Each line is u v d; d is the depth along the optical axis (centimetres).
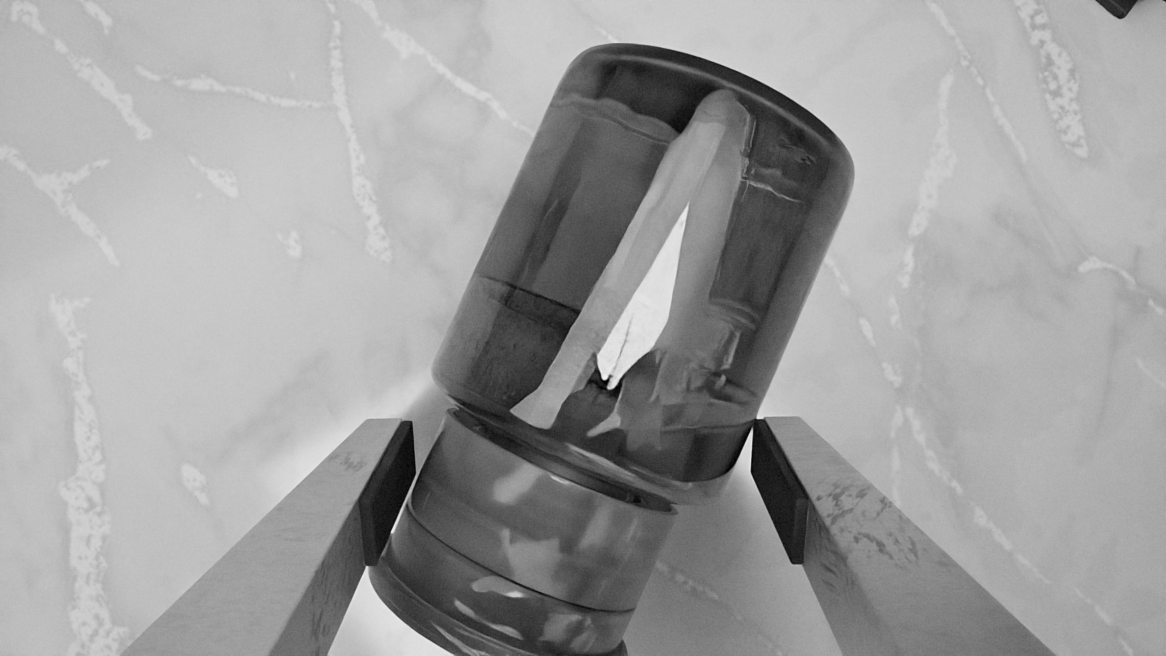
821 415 18.4
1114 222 18.8
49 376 17.7
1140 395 18.7
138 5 18.1
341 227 18.1
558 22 18.4
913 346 18.5
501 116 18.3
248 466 17.8
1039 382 18.6
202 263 17.9
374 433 14.7
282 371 17.9
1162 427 18.7
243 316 17.9
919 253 18.6
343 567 11.5
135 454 17.8
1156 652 18.5
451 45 18.3
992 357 18.6
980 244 18.6
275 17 18.2
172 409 17.8
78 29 18.0
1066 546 18.5
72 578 17.6
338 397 18.0
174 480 17.8
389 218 18.1
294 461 17.9
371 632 17.8
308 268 18.0
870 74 18.7
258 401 17.9
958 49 18.8
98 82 18.0
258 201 18.0
